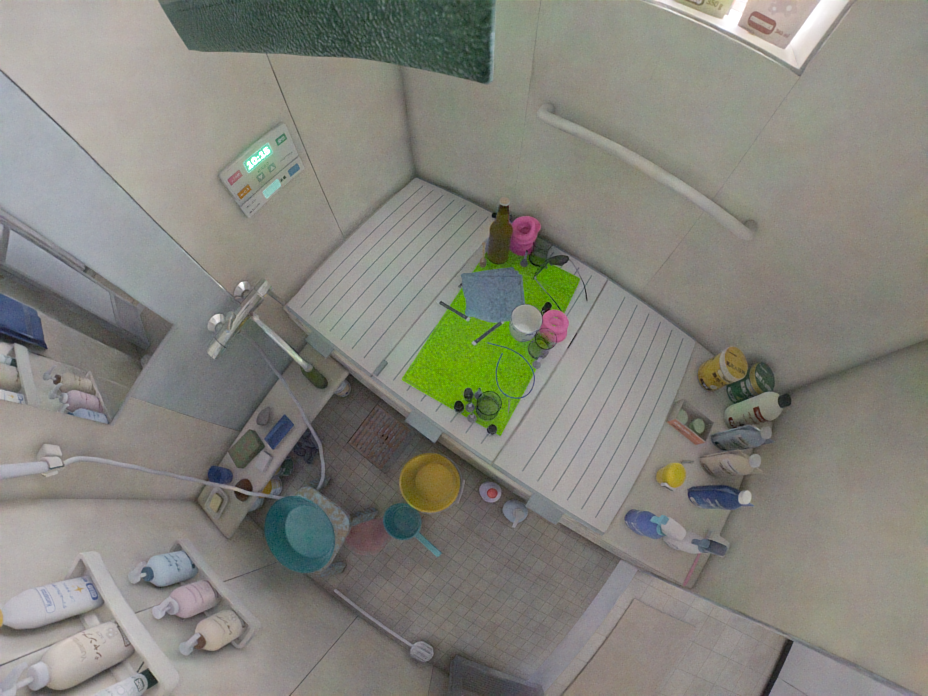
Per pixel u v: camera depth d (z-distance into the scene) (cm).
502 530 128.5
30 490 38.9
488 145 89.6
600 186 78.8
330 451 139.7
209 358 83.3
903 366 40.1
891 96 21.1
